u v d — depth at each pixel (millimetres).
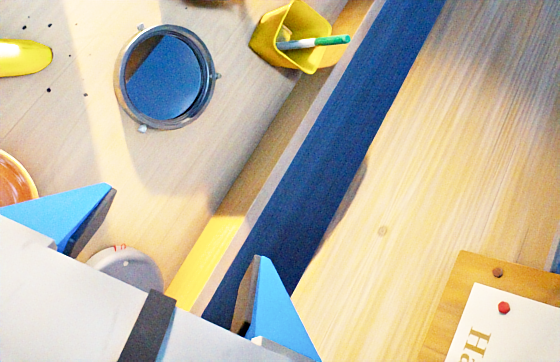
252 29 735
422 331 462
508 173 514
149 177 637
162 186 646
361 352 485
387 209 577
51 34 583
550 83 553
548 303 405
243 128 717
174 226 652
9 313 88
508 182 507
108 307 99
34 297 93
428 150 597
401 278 510
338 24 808
